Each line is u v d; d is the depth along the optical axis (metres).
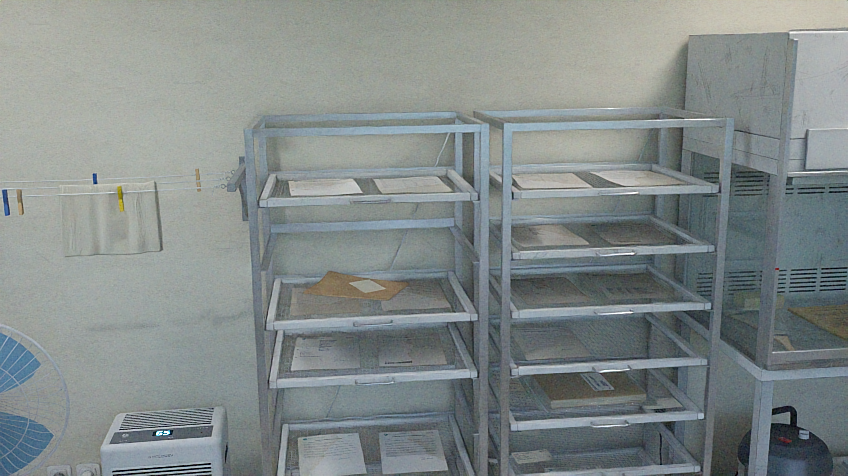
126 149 2.814
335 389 3.078
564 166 2.945
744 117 2.546
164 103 2.796
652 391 2.875
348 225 2.926
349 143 2.892
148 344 2.965
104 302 2.916
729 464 3.327
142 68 2.764
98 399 2.988
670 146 3.020
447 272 2.987
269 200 2.377
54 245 2.856
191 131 2.825
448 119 2.911
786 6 2.957
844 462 3.179
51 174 2.805
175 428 2.751
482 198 2.438
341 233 2.956
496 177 2.719
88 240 2.557
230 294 2.959
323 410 3.091
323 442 2.926
